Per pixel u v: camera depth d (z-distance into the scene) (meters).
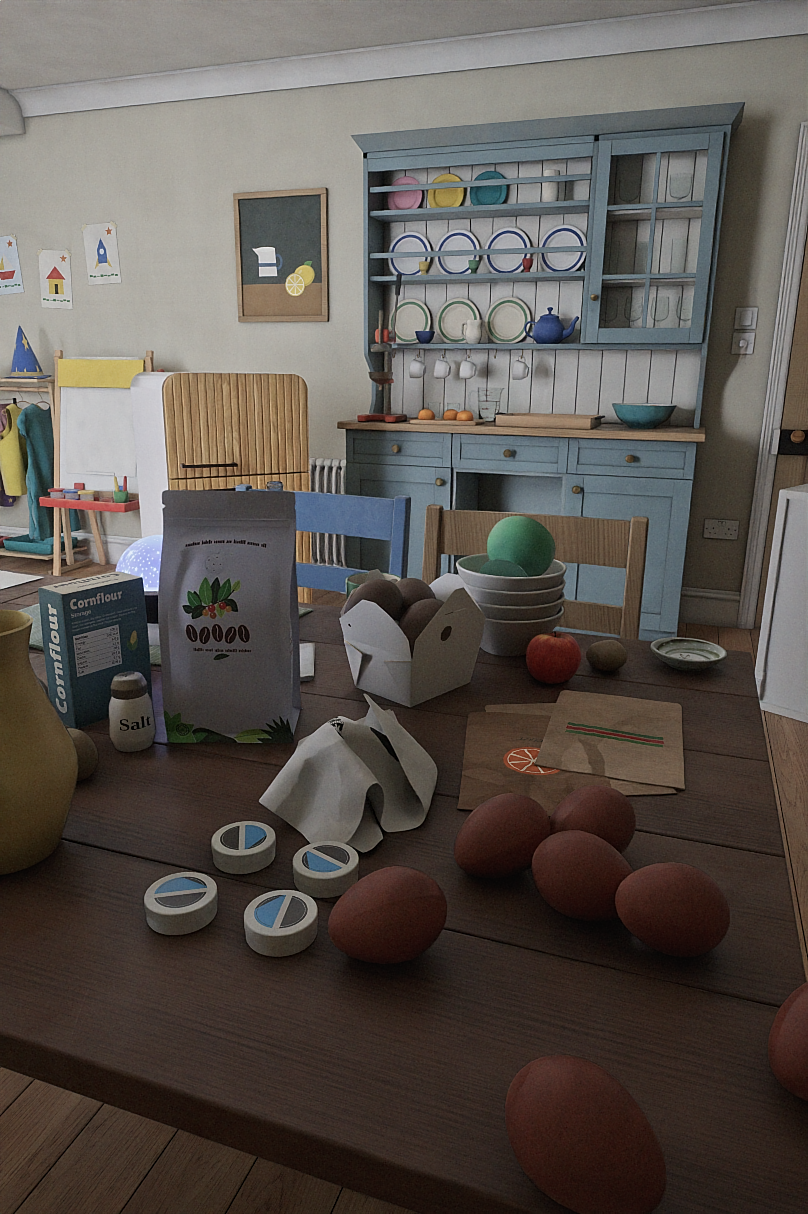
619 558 1.347
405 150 3.525
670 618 3.443
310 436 4.272
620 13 3.239
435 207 3.708
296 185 3.961
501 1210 0.389
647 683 1.036
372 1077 0.454
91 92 4.145
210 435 3.019
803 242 3.336
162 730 0.884
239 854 0.630
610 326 3.625
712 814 0.729
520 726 0.897
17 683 0.607
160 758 0.821
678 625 3.825
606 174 3.277
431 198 3.710
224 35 3.499
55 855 0.656
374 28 3.409
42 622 0.876
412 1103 0.438
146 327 4.424
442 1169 0.402
